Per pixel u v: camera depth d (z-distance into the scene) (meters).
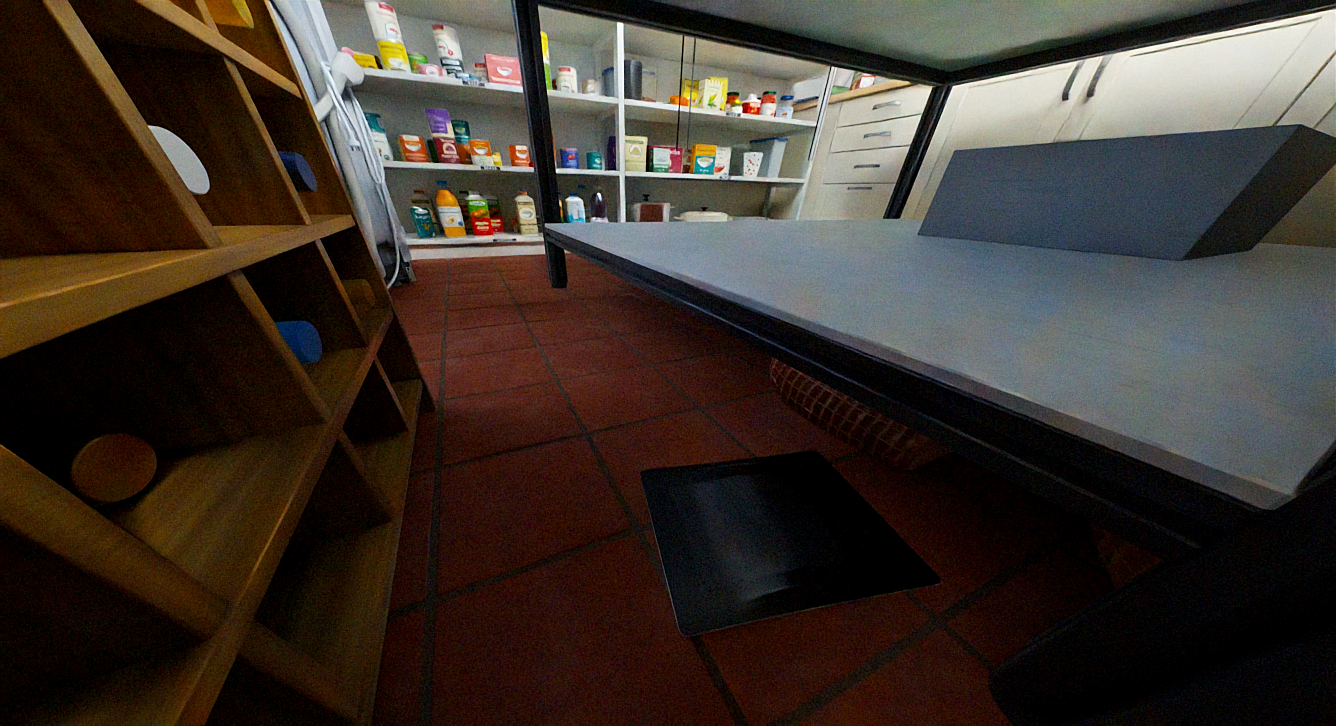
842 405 0.412
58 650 0.086
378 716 0.200
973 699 0.212
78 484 0.113
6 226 0.121
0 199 0.117
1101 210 0.611
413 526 0.313
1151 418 0.149
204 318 0.153
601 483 0.364
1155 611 0.143
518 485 0.359
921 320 0.262
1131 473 0.140
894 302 0.306
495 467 0.382
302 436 0.186
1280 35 0.843
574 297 1.002
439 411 0.478
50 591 0.079
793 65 1.708
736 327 0.339
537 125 0.849
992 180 0.723
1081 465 0.152
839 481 0.367
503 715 0.202
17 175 0.116
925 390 0.201
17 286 0.087
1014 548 0.304
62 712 0.088
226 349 0.162
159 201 0.131
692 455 0.405
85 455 0.116
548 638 0.237
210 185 0.211
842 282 0.373
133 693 0.091
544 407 0.489
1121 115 1.063
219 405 0.172
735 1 0.810
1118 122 1.071
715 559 0.286
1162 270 0.476
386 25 1.130
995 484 0.373
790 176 2.139
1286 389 0.174
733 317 0.356
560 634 0.239
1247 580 0.123
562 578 0.274
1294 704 0.120
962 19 0.870
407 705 0.205
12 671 0.085
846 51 1.049
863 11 0.842
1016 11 0.828
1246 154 0.490
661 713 0.204
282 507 0.145
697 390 0.539
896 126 1.586
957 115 1.397
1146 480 0.137
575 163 1.629
